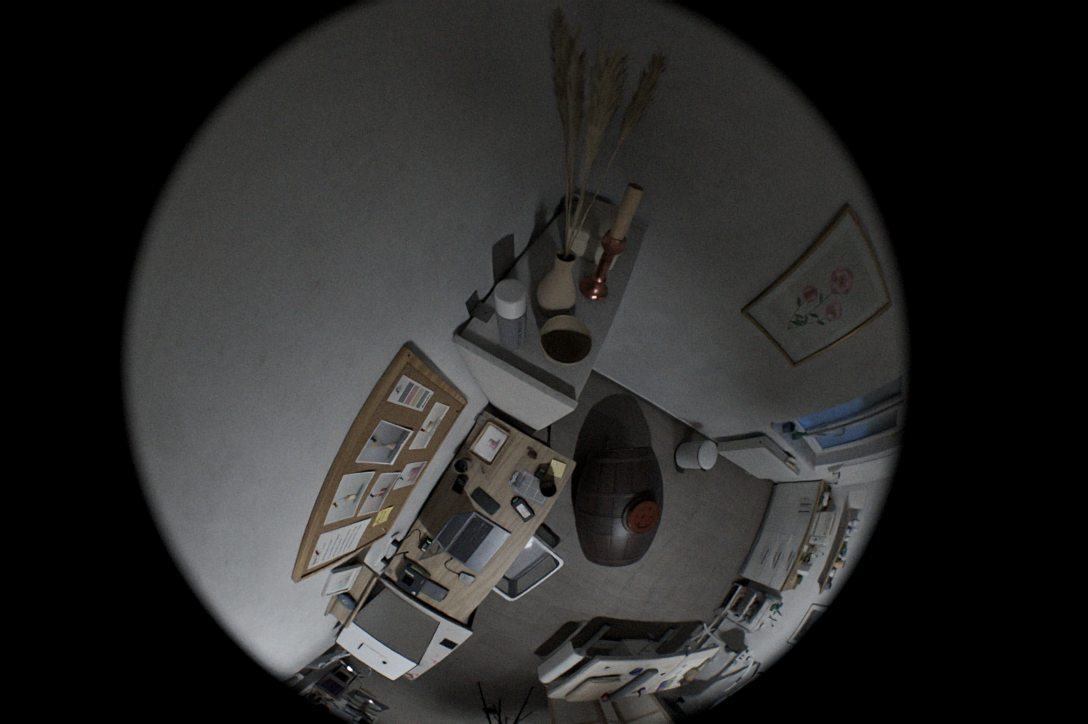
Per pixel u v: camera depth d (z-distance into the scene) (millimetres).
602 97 82
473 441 1088
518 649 1006
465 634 651
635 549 969
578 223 501
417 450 583
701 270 660
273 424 157
